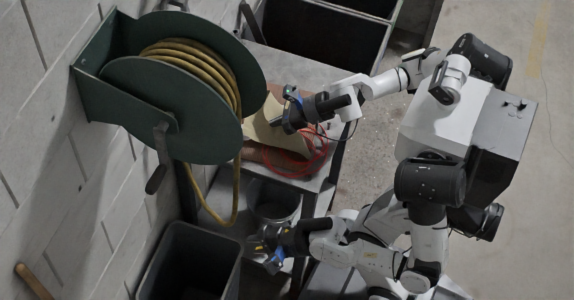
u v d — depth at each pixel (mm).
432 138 1592
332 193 2803
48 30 1247
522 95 3453
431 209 1543
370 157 3185
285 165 2082
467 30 3695
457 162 1553
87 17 1378
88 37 1404
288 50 2880
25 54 1196
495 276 2871
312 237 1778
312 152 2120
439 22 3718
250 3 2523
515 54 3614
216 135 1429
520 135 1582
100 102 1441
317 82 2281
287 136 2112
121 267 2064
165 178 2208
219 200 2756
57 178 1472
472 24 3724
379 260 1733
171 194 2328
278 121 2065
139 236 2139
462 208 1838
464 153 1570
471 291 2827
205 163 1535
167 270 2456
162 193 2228
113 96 1403
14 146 1259
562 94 3472
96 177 1674
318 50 2815
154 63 1303
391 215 1993
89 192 1661
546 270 2898
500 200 3088
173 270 2533
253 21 2428
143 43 1494
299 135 2102
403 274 1674
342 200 3046
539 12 3812
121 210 1914
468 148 1567
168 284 2517
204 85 1297
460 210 1845
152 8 1676
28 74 1227
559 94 3471
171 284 2557
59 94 1363
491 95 1656
